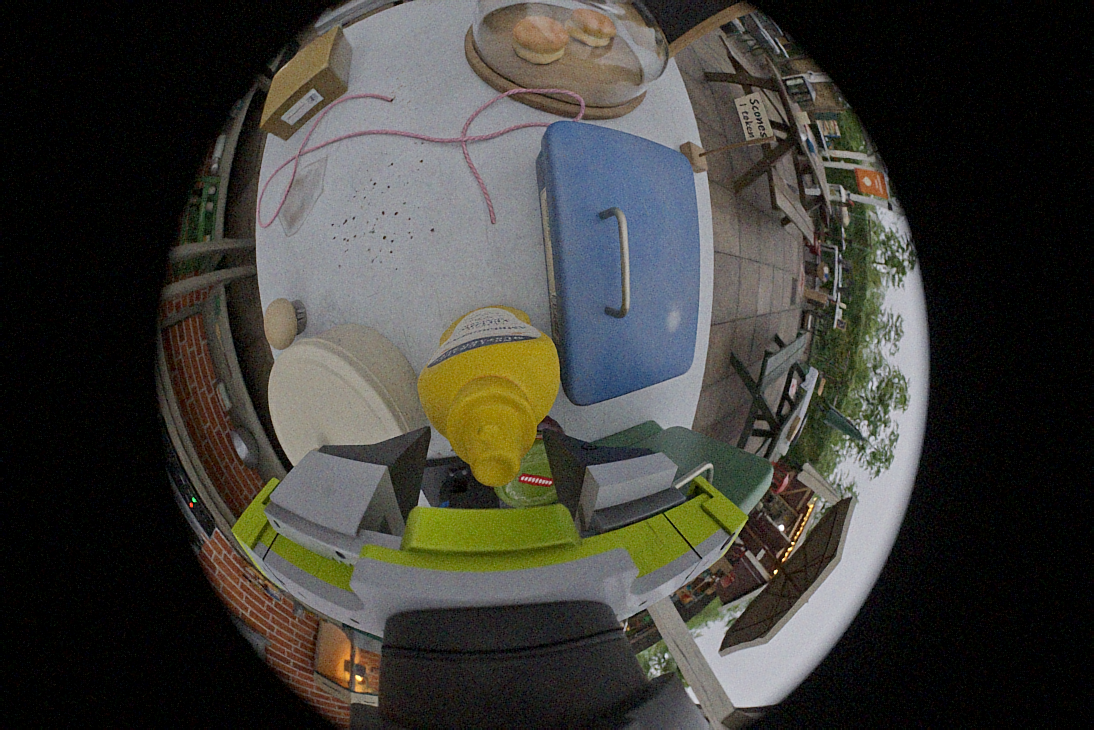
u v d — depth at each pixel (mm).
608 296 195
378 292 198
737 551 2887
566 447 97
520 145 183
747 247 1224
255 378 599
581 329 199
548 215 178
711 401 1643
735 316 1404
